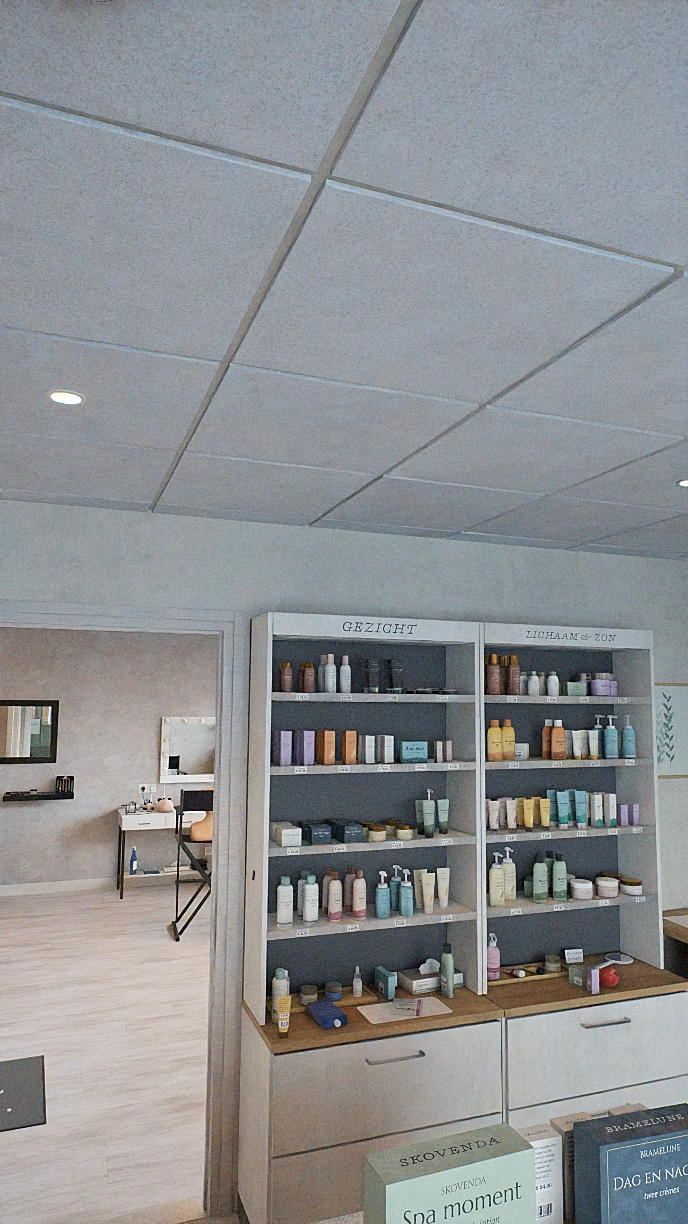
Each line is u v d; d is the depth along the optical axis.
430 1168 0.935
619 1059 2.919
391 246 1.199
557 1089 2.815
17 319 1.442
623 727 3.479
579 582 3.595
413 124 0.945
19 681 7.433
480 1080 2.714
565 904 3.076
